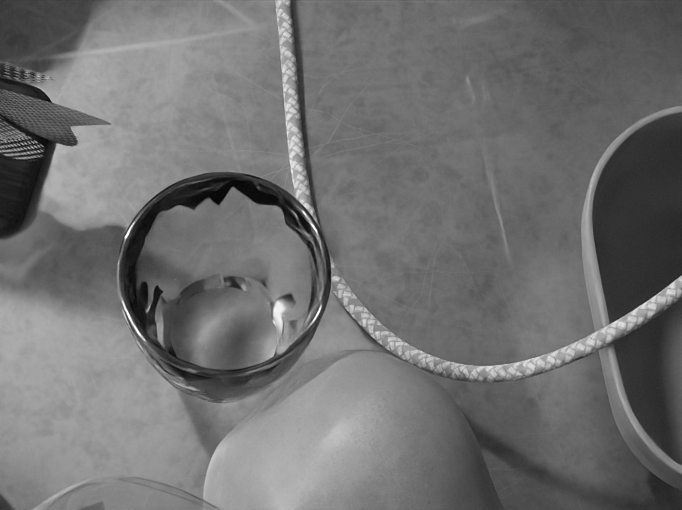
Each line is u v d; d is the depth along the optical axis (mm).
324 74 555
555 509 520
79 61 552
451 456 464
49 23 555
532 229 544
